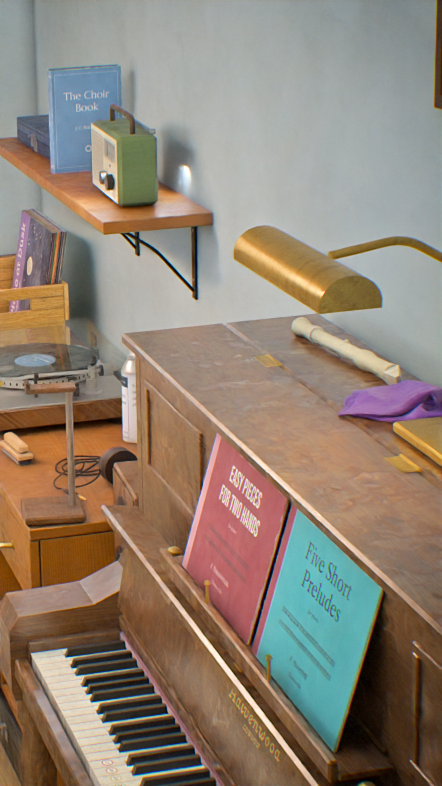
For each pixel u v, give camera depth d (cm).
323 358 275.3
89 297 470.9
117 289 441.5
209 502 252.4
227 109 345.1
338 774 200.5
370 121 278.4
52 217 504.0
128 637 291.8
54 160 407.9
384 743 204.9
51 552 346.6
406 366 274.7
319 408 251.9
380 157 276.1
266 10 318.4
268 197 327.6
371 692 207.2
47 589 302.7
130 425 389.2
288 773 222.7
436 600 188.3
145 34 394.4
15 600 299.5
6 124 507.8
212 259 364.2
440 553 200.3
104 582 300.4
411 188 266.1
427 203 261.2
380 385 260.8
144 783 250.1
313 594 216.0
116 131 370.0
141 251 416.3
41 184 407.3
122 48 414.0
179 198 375.0
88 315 474.1
